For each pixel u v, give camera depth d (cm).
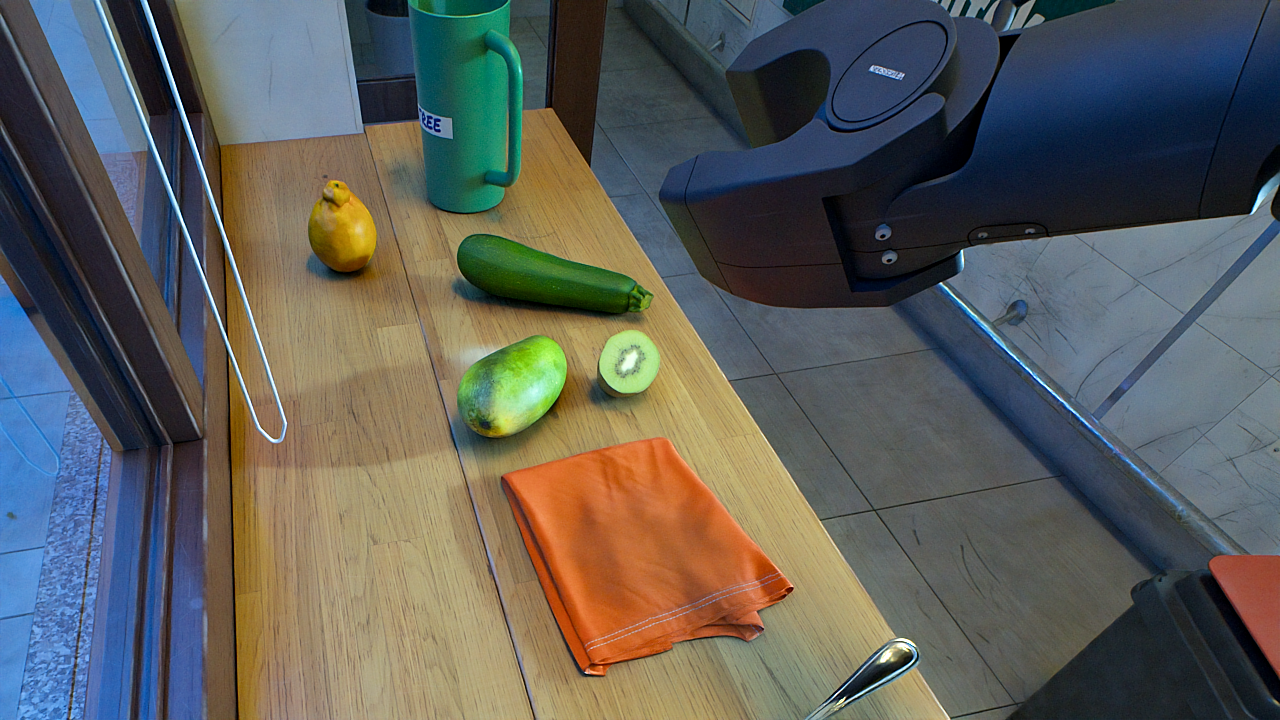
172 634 41.3
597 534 51.4
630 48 330.2
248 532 52.9
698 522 52.0
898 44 26.1
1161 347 149.4
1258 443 137.3
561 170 85.6
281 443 58.4
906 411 188.2
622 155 271.6
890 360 200.5
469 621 48.4
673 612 48.2
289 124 88.9
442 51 67.3
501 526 53.3
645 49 329.5
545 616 48.7
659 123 287.0
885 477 174.4
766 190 28.6
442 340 66.5
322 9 81.0
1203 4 21.0
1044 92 23.4
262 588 50.0
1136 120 22.1
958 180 25.7
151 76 72.1
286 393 62.1
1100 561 159.4
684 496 53.8
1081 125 23.0
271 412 60.6
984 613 151.4
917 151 25.5
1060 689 118.7
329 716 44.4
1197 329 143.3
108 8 61.0
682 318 68.5
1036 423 179.3
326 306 69.5
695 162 31.8
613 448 55.9
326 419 60.1
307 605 49.2
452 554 51.8
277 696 45.1
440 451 57.9
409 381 63.0
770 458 57.6
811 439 182.1
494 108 72.1
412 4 68.8
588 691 45.4
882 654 42.3
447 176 76.6
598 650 46.0
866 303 32.4
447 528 53.2
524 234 77.3
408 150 88.5
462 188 77.3
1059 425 173.7
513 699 45.1
